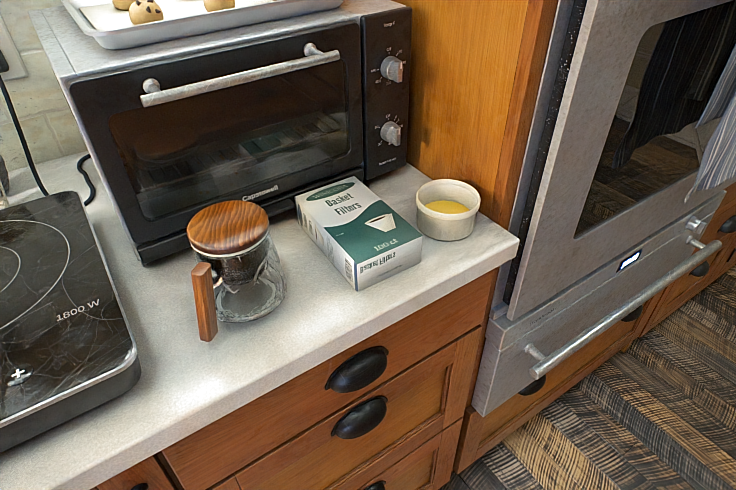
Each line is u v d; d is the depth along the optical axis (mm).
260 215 520
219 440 565
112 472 455
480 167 688
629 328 1443
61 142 858
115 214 732
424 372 781
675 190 915
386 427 835
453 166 738
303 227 689
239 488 649
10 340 469
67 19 619
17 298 512
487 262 651
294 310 575
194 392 491
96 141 502
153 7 552
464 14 606
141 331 554
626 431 1407
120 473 499
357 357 635
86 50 522
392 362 702
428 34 675
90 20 595
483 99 633
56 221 617
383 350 665
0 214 632
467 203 701
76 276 537
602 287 996
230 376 505
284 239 679
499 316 848
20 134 728
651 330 1693
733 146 763
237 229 502
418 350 728
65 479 427
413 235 604
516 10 540
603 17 505
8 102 705
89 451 445
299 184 685
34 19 622
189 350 532
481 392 975
